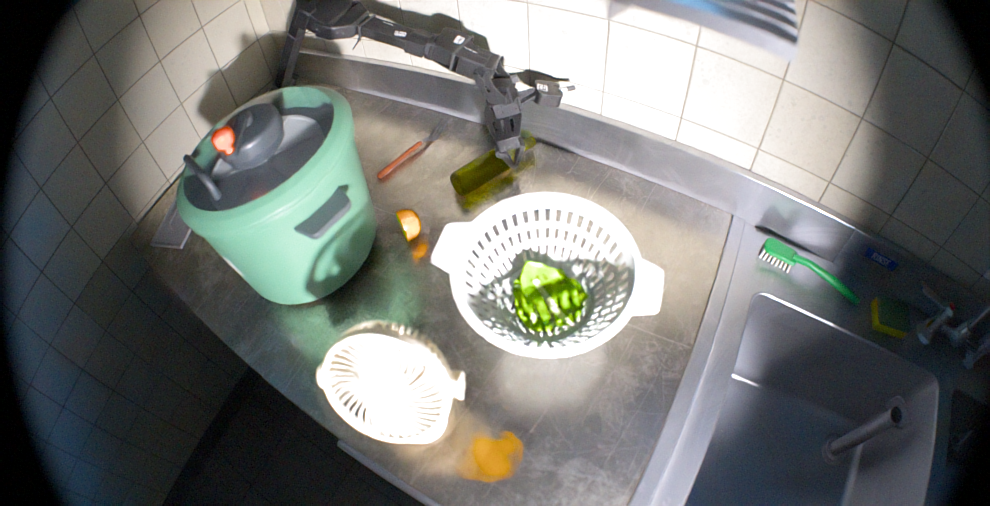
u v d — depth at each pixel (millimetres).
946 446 490
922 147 479
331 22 673
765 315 758
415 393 494
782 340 778
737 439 857
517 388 656
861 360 682
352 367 488
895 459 611
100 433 910
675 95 718
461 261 652
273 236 573
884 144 530
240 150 551
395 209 862
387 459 602
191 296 776
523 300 688
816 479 772
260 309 752
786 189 713
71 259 748
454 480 583
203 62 950
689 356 665
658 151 806
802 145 640
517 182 881
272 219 544
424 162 929
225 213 527
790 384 859
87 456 854
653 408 623
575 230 714
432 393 510
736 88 641
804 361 782
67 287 750
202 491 1339
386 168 906
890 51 422
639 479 569
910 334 635
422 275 774
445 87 955
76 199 723
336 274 715
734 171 742
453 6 795
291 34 719
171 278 805
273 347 708
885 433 697
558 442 607
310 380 674
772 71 579
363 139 989
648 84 731
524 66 837
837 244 708
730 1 309
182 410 1262
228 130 493
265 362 693
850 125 554
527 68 838
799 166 672
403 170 920
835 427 830
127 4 647
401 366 507
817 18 467
